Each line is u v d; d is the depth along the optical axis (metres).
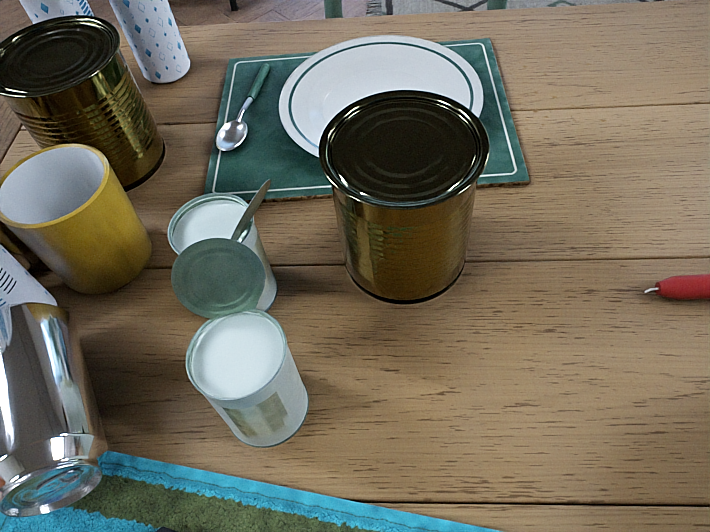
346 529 0.327
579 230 0.447
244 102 0.564
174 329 0.419
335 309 0.420
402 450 0.355
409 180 0.337
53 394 0.326
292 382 0.330
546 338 0.393
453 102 0.370
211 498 0.343
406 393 0.377
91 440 0.325
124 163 0.487
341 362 0.394
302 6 2.070
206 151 0.533
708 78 0.543
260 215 0.480
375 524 0.328
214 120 0.559
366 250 0.374
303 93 0.541
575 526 0.323
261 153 0.518
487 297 0.416
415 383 0.381
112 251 0.412
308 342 0.405
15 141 0.562
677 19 0.603
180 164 0.525
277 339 0.320
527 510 0.329
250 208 0.334
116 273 0.428
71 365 0.351
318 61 0.566
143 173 0.508
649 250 0.431
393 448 0.356
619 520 0.323
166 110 0.574
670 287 0.393
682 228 0.441
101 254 0.406
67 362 0.350
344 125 0.368
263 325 0.326
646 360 0.379
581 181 0.477
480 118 0.524
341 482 0.346
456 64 0.547
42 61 0.441
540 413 0.362
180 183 0.510
